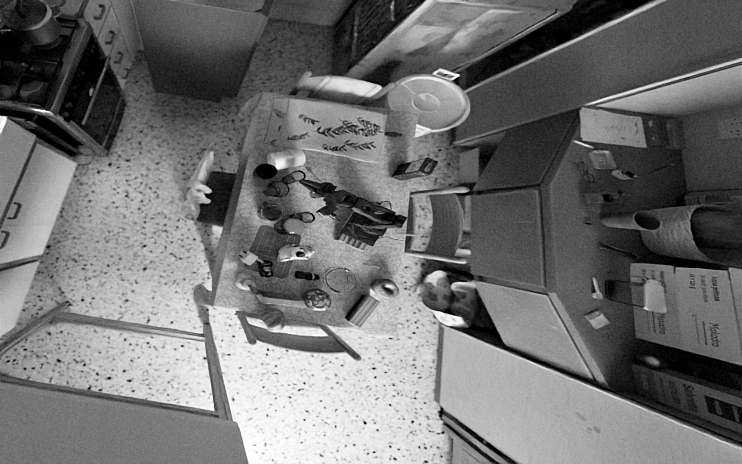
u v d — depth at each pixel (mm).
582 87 1302
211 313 1670
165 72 1705
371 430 1542
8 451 625
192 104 1984
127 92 2000
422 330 1661
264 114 1134
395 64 1592
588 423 1020
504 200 1315
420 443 1531
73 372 1591
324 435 1534
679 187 1168
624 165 1187
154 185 1846
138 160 1884
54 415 749
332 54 2031
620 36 1221
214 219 1351
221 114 1968
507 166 1401
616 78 1197
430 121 1438
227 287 981
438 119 1441
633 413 934
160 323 1655
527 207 1219
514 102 1584
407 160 1095
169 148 1906
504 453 1252
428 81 1490
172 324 1654
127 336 1637
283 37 2120
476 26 1259
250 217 1039
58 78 1075
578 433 1037
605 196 1130
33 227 1460
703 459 802
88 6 1202
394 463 1508
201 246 1759
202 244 1762
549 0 1103
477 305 1600
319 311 967
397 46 1447
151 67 1677
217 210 1363
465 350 1484
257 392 1578
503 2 1137
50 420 730
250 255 956
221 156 1897
